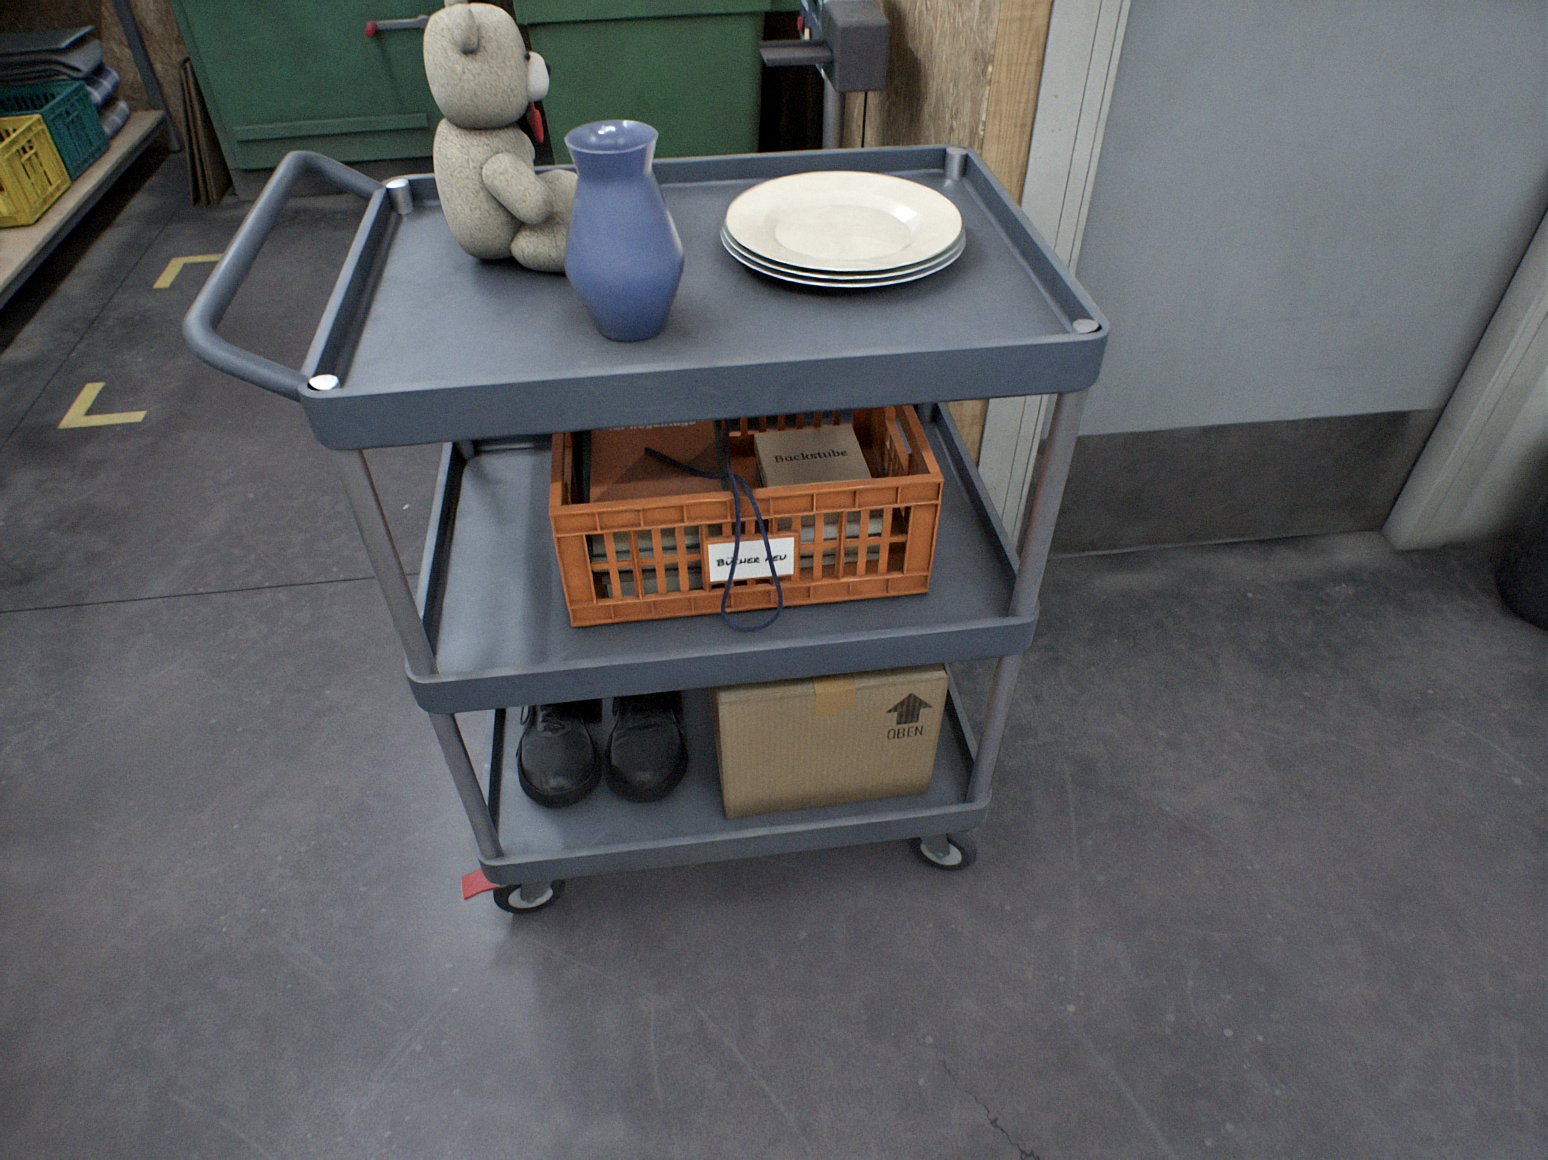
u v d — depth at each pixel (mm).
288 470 2184
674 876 1458
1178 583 1905
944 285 964
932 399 851
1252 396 1734
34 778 1584
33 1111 1211
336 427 793
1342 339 1674
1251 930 1387
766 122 3401
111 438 2282
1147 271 1537
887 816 1298
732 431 1376
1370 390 1759
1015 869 1463
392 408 788
